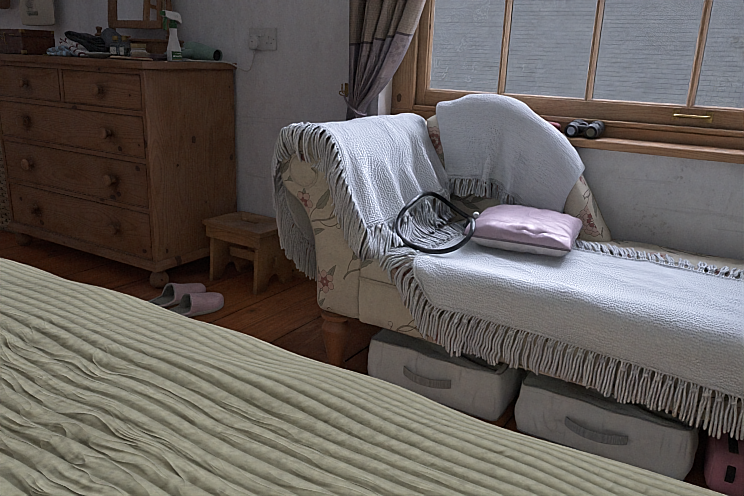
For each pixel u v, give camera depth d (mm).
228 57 2756
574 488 299
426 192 1936
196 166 2640
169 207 2557
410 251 1697
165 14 2385
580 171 1937
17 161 2914
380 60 2256
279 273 2675
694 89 1955
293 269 2809
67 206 2787
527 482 296
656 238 2001
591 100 2118
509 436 355
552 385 1661
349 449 307
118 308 497
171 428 307
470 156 2072
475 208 2127
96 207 2678
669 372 1352
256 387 356
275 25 2586
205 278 2748
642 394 1390
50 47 2836
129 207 2559
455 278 1589
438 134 2136
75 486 253
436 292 1602
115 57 2424
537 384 1667
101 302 502
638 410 1542
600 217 1964
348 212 1700
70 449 282
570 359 1467
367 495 269
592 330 1422
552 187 1957
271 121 2711
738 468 1415
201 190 2688
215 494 257
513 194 2018
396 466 296
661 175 1951
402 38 2200
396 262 1702
